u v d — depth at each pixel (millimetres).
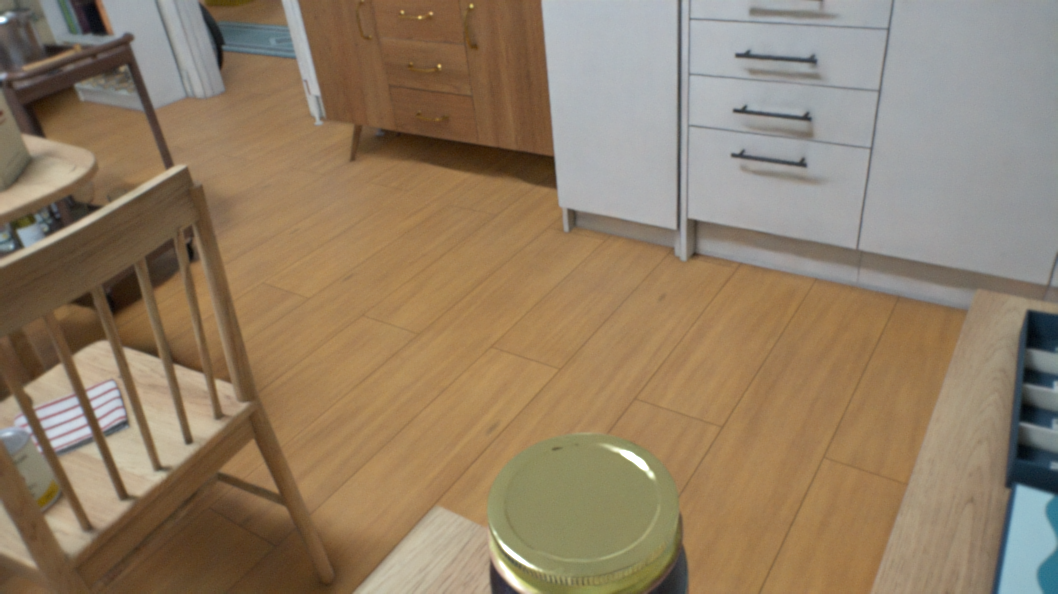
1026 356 1182
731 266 2390
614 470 311
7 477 960
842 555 1494
